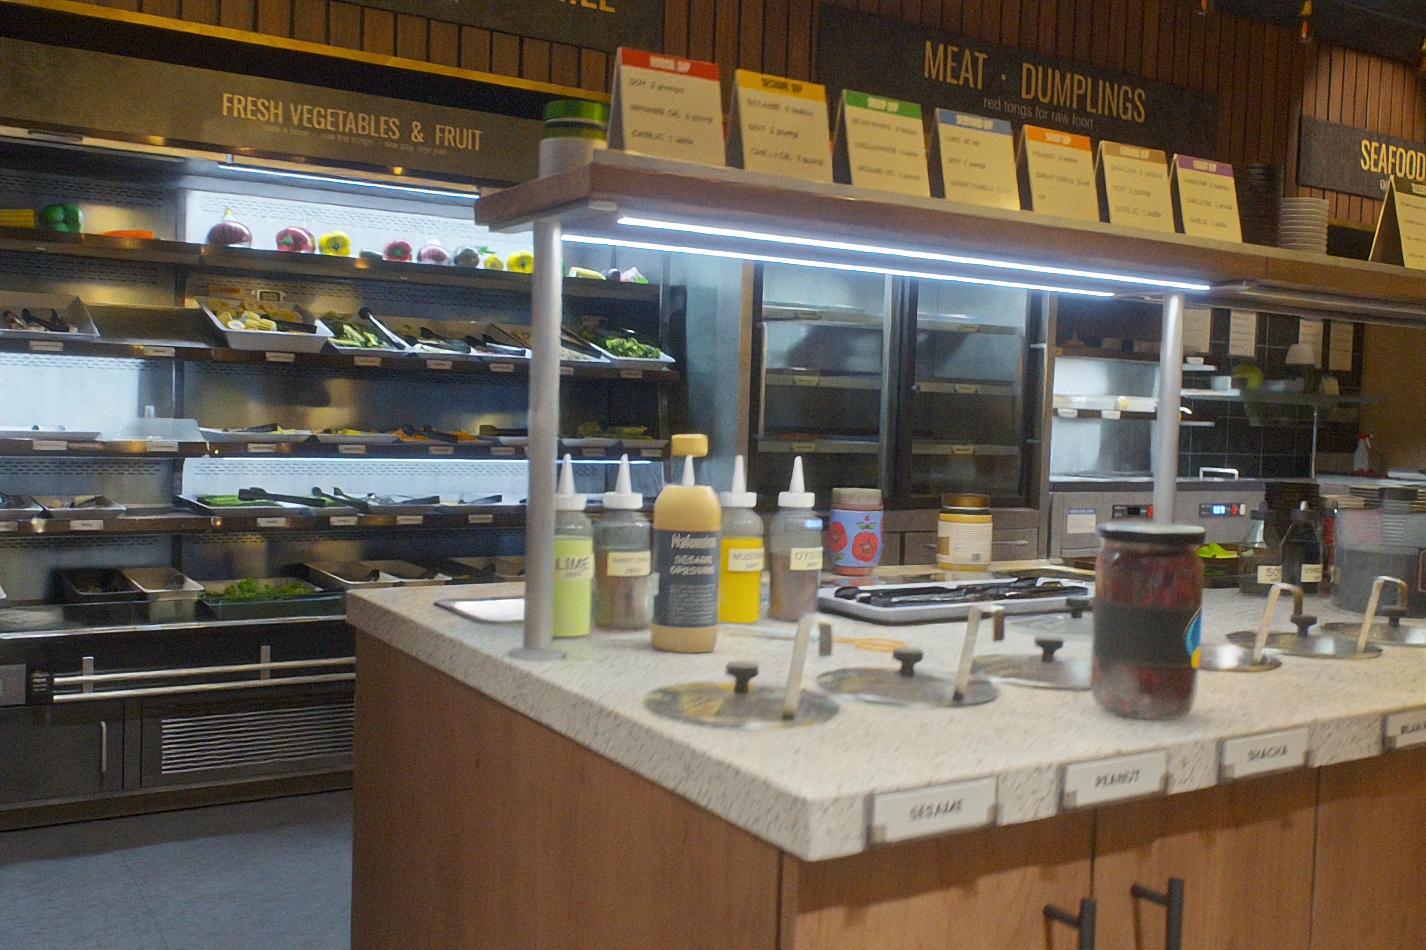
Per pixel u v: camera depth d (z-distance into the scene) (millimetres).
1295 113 6232
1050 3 5373
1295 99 6226
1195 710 1125
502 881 1262
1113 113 5568
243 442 3925
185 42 3774
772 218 1242
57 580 4113
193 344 3872
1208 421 6389
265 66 4018
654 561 1323
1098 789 964
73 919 2870
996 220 1378
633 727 1033
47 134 3371
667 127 1235
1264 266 1610
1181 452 7029
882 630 1494
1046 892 978
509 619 1471
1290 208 1866
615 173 1144
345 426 4557
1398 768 1210
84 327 3749
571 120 1321
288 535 4476
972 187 1432
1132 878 1027
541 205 1219
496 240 4807
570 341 4553
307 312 4200
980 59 5166
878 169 1364
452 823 1379
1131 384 6557
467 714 1345
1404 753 1213
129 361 4186
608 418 5081
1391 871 1213
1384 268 1745
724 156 1262
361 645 1646
